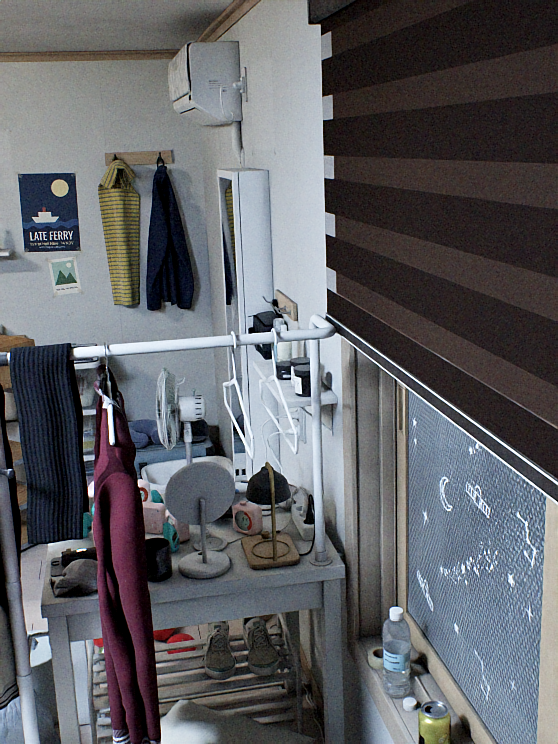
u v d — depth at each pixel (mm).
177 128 4778
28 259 4795
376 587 2268
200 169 4855
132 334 5007
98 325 4957
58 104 4632
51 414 1835
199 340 1874
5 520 1882
